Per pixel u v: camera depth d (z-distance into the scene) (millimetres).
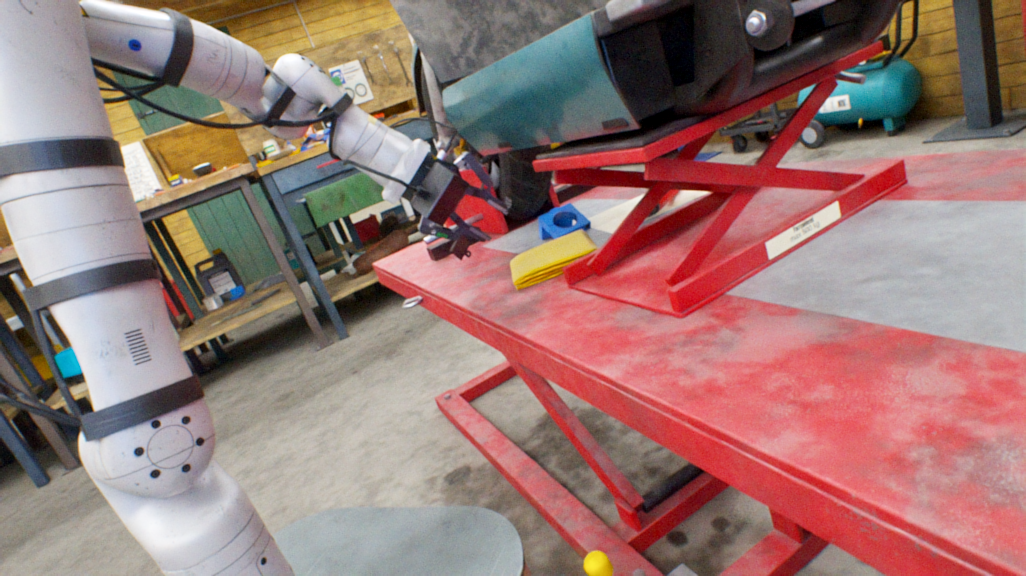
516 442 1434
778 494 389
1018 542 268
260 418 2184
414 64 1296
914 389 385
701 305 604
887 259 561
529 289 854
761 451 385
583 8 947
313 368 2514
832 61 648
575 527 1033
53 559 1708
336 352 2611
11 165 448
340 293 2752
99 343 474
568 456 1309
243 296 3223
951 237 557
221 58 625
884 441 353
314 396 2201
